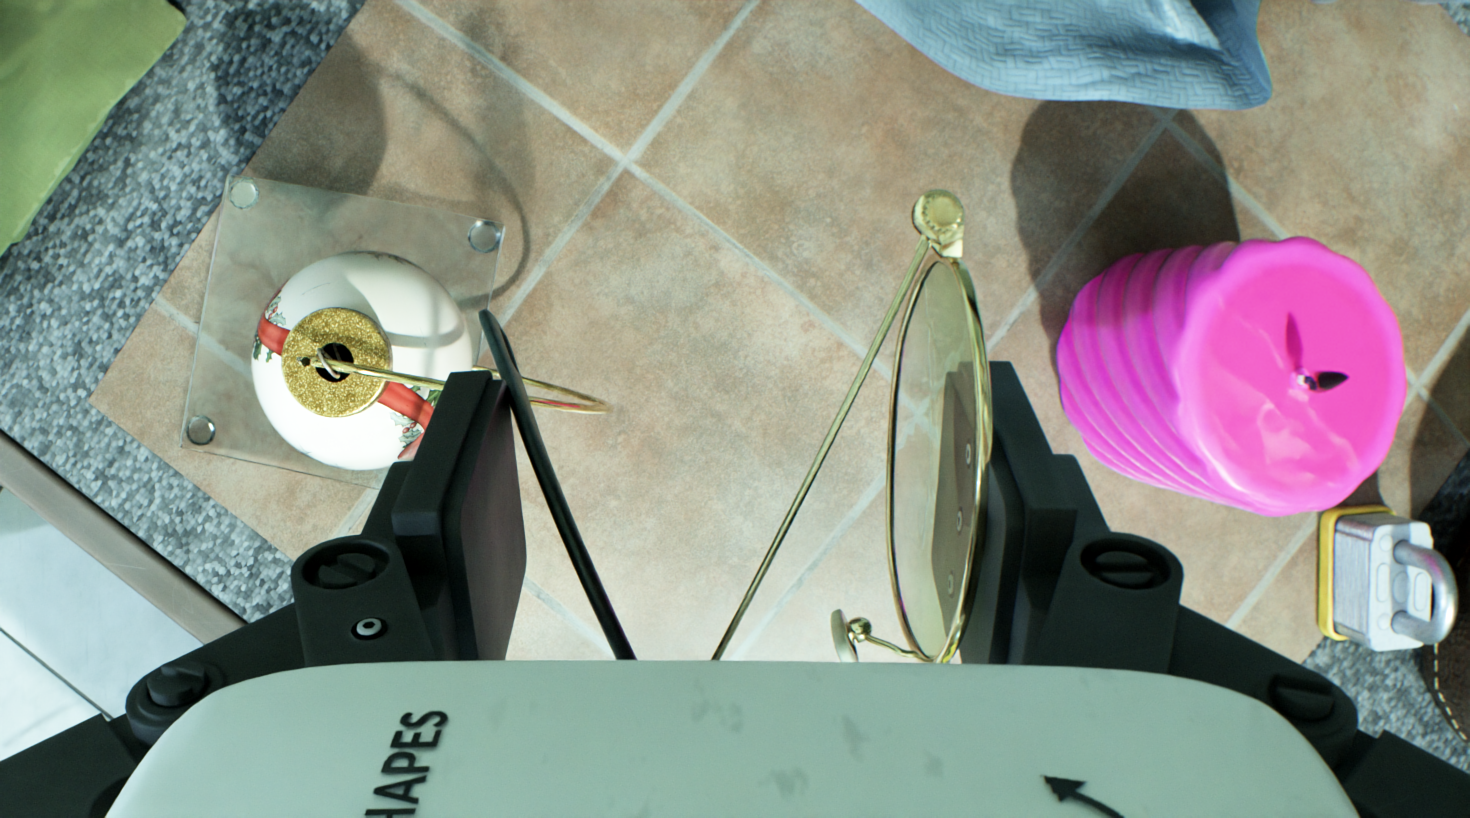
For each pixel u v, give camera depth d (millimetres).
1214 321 272
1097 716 87
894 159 356
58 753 130
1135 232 346
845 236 365
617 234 377
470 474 144
